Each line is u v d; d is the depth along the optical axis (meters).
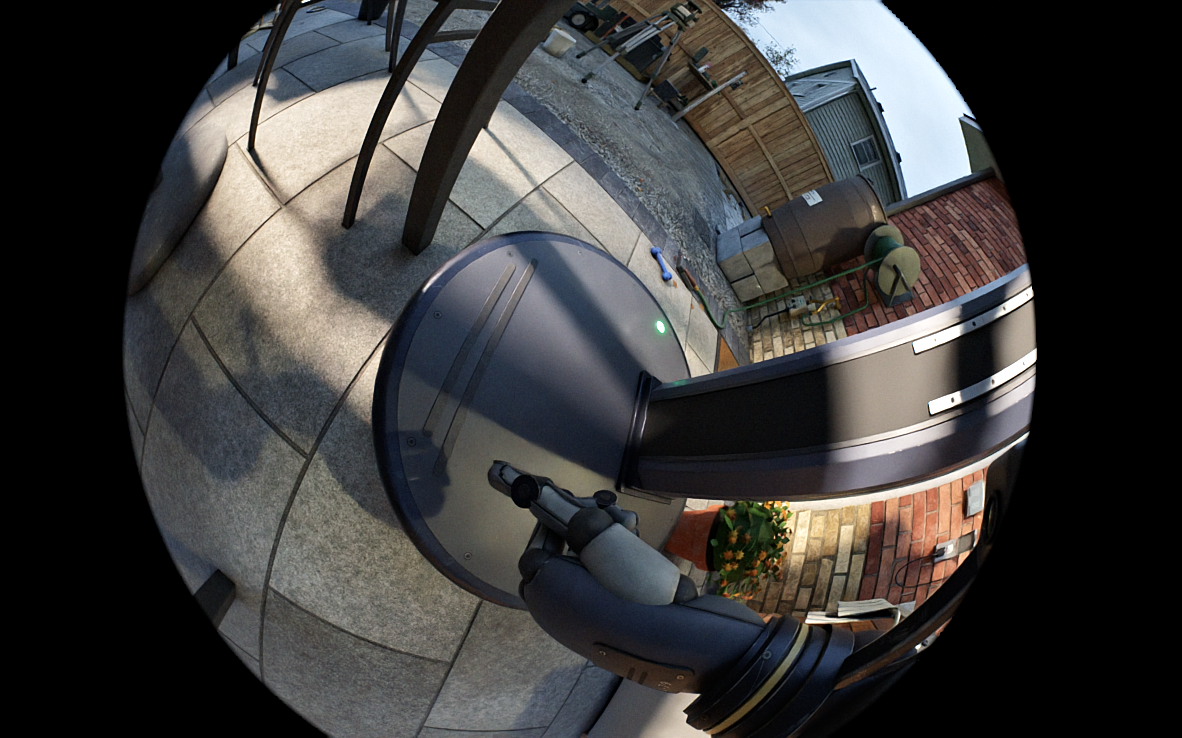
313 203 0.333
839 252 1.108
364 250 0.408
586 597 0.073
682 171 1.892
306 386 0.301
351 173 0.393
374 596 0.256
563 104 1.025
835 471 0.153
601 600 0.071
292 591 0.150
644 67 2.393
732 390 0.282
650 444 0.336
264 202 0.246
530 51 0.179
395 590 0.287
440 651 0.271
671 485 0.294
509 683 0.303
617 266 0.441
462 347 0.249
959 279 0.409
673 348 0.489
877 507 0.541
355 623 0.203
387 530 0.325
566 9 0.130
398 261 0.452
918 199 0.699
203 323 0.148
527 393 0.284
